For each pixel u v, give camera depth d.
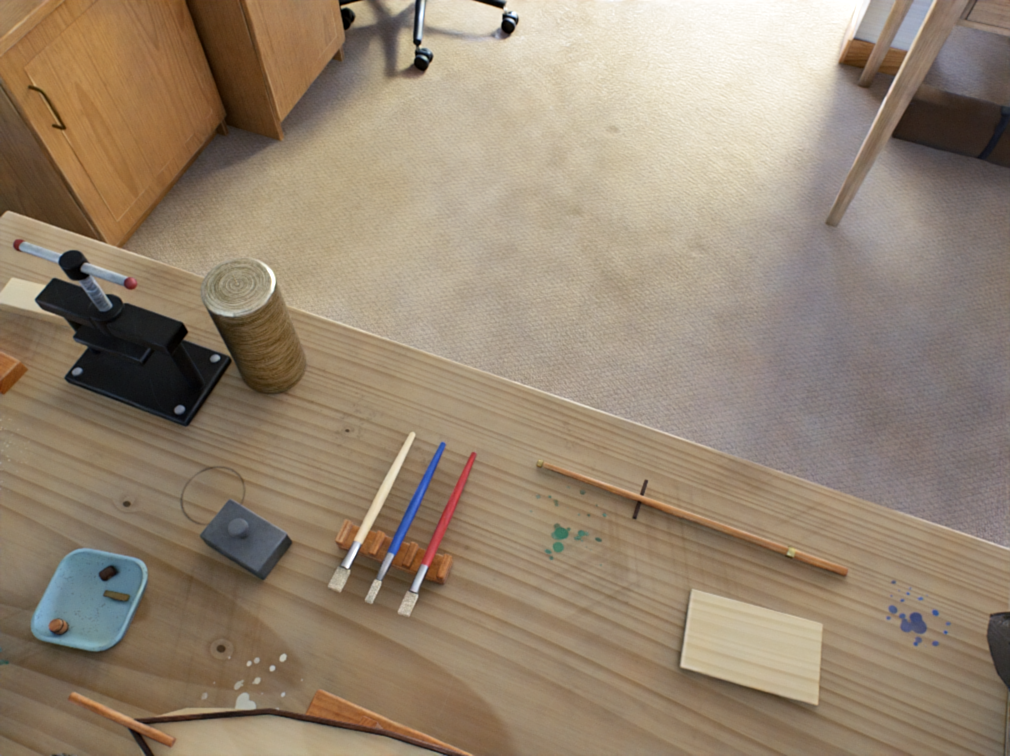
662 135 2.361
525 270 2.086
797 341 1.977
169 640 0.709
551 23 2.636
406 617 0.722
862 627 0.723
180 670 0.696
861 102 2.447
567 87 2.469
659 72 2.512
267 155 2.296
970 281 2.084
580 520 0.773
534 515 0.775
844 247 2.140
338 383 0.851
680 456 0.811
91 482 0.788
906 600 0.736
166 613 0.722
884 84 2.492
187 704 0.682
